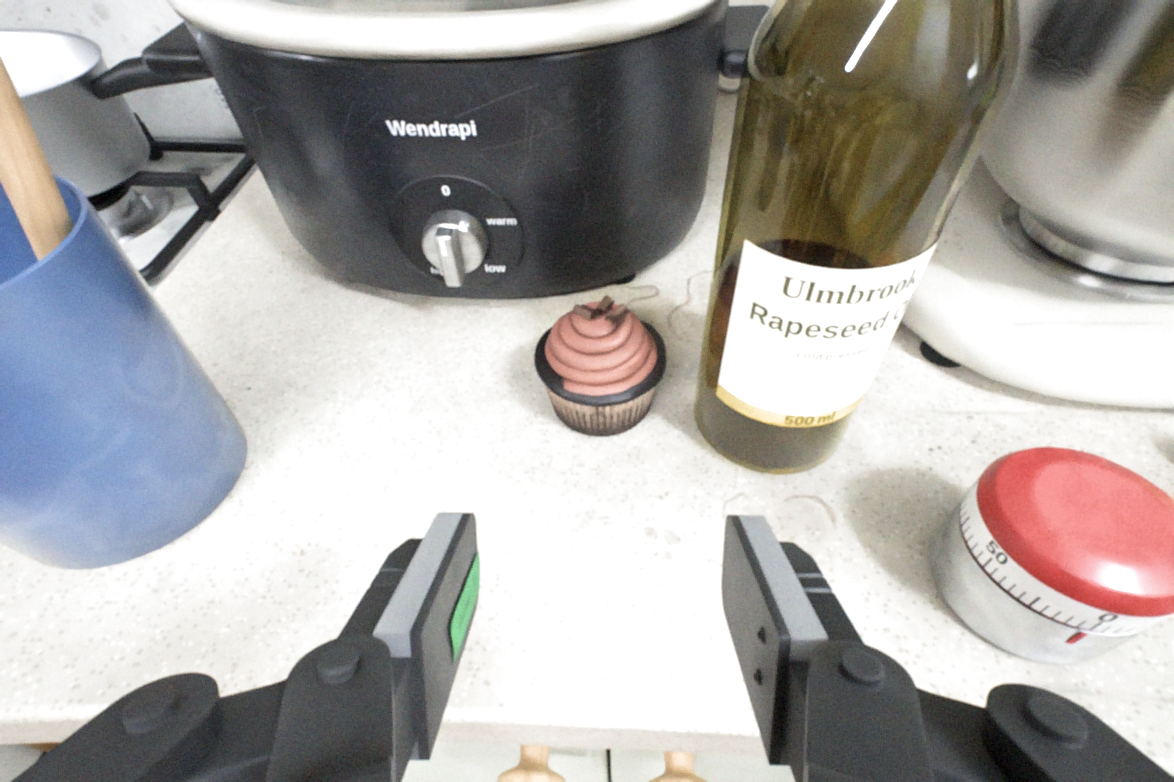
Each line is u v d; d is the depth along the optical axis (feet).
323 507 0.951
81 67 1.702
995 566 0.717
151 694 0.241
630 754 1.145
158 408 0.811
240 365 1.168
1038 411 1.038
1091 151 0.861
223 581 0.876
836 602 0.324
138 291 0.784
